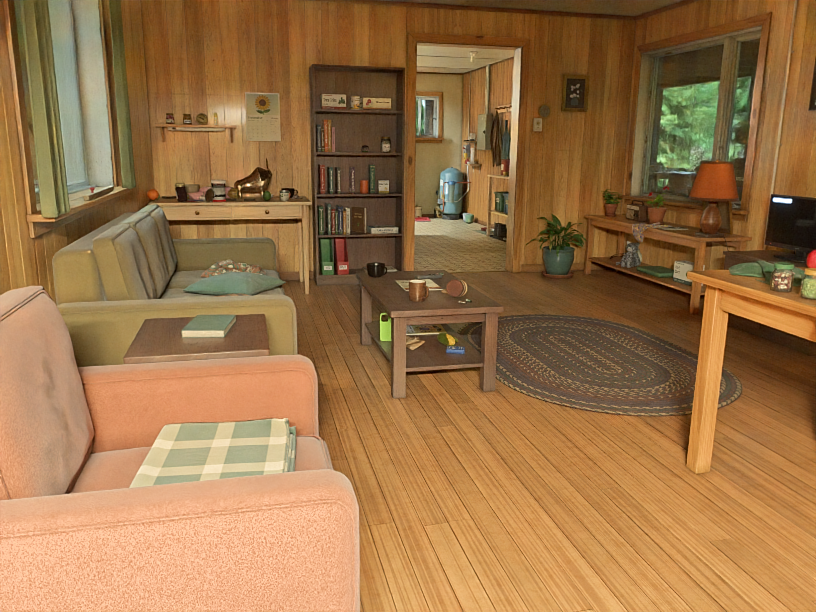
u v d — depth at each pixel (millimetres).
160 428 1717
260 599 1113
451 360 3327
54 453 1294
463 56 9069
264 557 1099
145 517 1060
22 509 1057
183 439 1566
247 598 1108
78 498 1091
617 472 2493
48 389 1336
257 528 1090
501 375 3526
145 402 1692
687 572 1906
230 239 4135
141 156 4967
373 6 5675
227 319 2211
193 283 3643
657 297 5470
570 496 2316
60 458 1327
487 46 5993
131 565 1049
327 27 5626
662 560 1960
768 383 3469
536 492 2341
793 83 4495
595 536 2079
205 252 4069
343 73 5705
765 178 4772
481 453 2636
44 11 2293
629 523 2153
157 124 5326
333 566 1135
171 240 3900
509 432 2833
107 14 3906
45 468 1237
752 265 2392
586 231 6590
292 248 5956
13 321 1299
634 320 4723
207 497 1101
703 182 4714
